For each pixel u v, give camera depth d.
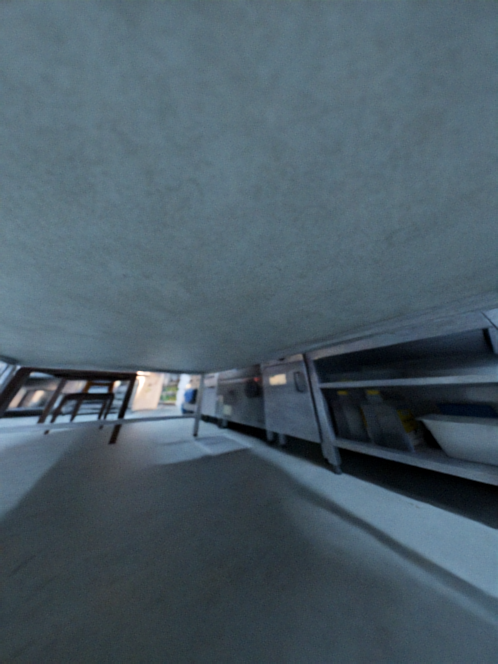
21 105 0.120
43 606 0.275
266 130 0.131
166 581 0.311
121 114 0.124
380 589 0.297
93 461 0.865
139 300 0.370
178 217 0.196
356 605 0.275
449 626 0.249
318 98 0.117
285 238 0.223
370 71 0.108
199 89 0.114
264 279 0.304
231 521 0.456
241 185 0.166
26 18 0.092
